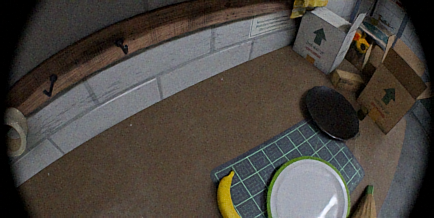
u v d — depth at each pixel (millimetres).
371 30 1198
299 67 794
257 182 479
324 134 582
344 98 670
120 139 527
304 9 656
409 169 1423
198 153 523
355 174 493
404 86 451
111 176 455
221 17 516
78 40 313
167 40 487
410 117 1988
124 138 530
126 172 469
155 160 500
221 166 502
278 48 879
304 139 567
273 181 463
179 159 508
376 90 585
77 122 449
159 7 401
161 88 600
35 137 355
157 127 563
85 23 303
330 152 542
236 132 572
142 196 436
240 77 718
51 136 401
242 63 771
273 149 541
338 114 626
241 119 601
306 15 709
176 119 585
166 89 616
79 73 352
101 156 486
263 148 541
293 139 565
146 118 579
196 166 500
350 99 706
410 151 1586
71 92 383
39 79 275
